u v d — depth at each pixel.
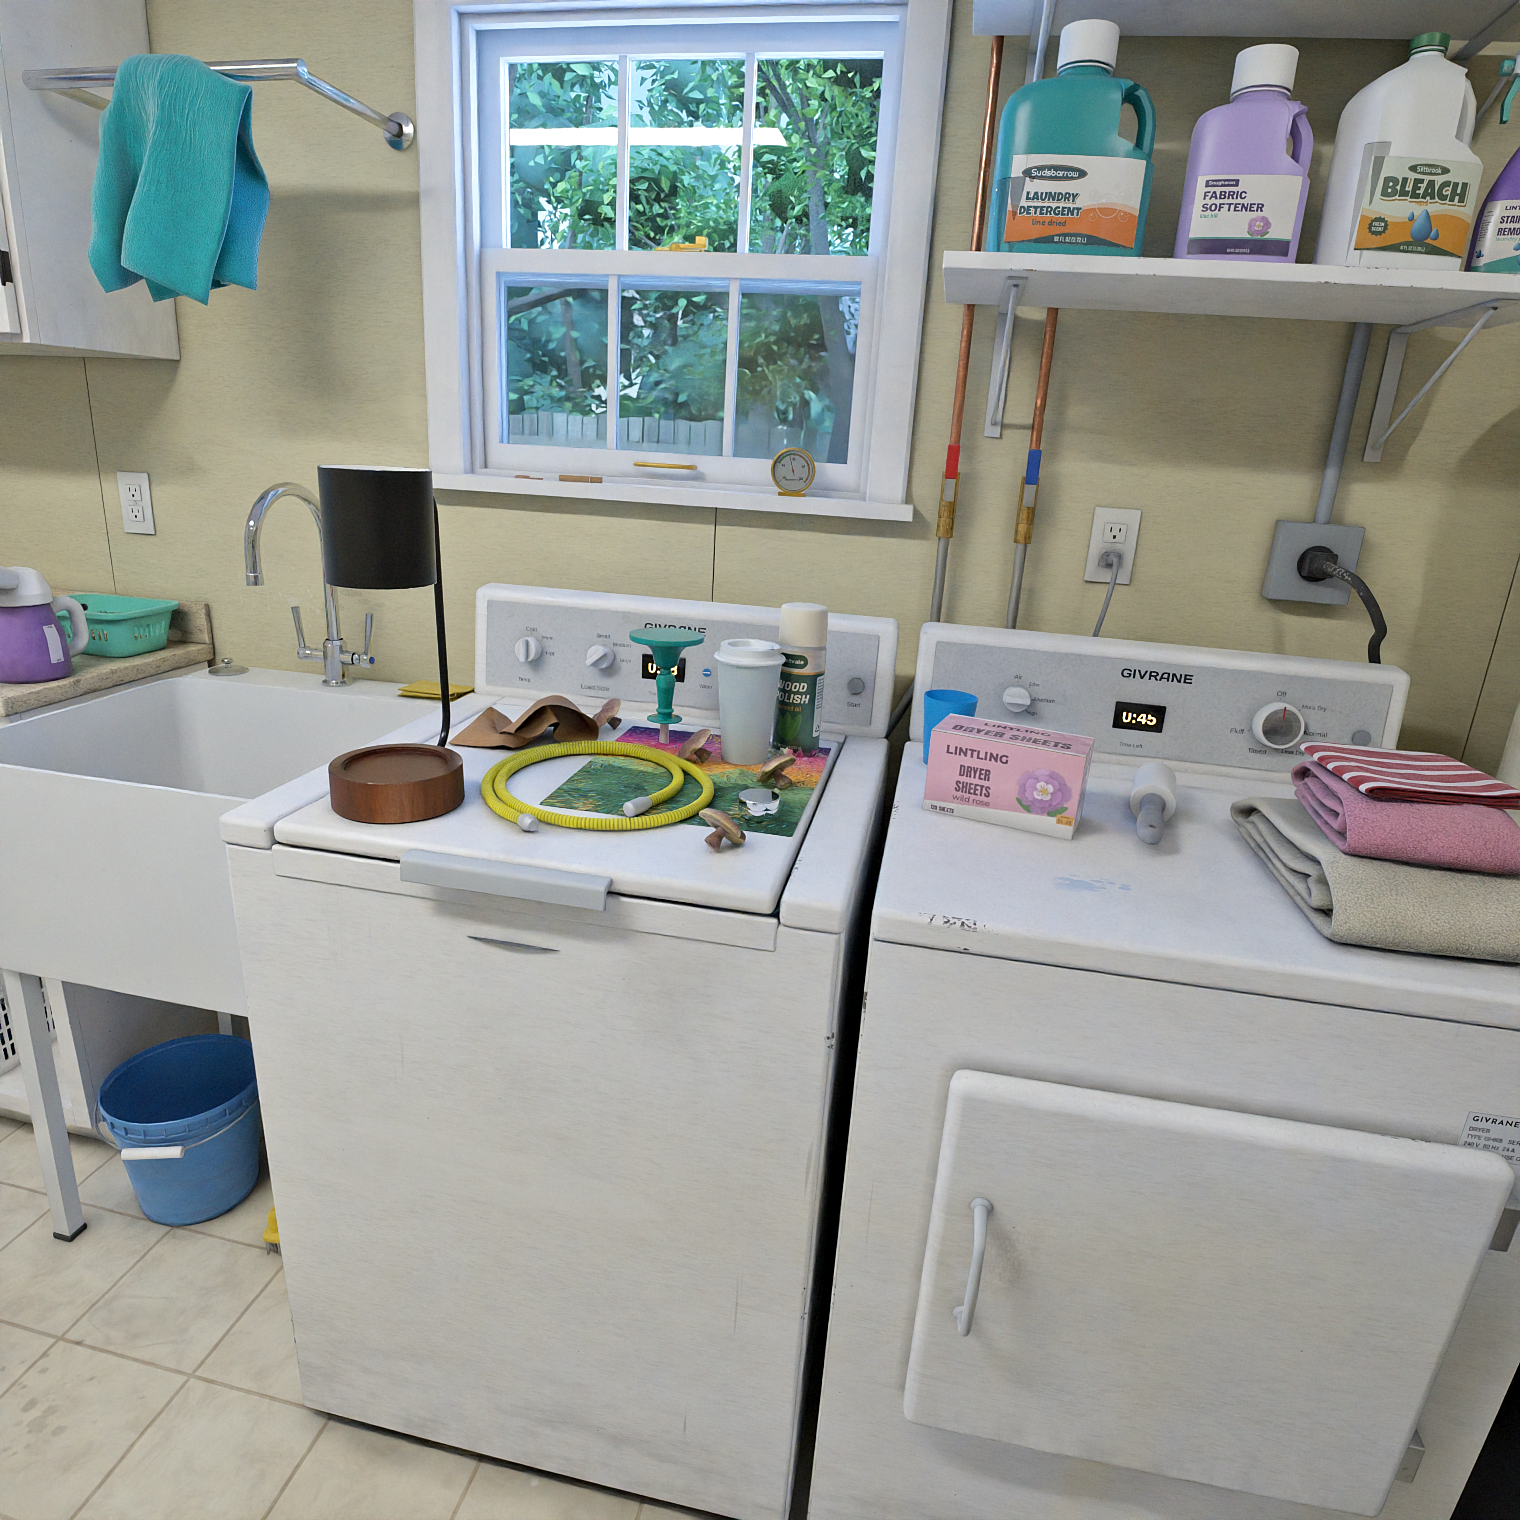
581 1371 1.162
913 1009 0.925
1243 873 1.030
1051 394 1.439
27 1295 1.457
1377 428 1.361
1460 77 1.034
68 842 1.265
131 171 1.319
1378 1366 0.896
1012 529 1.507
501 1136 1.074
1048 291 1.230
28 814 1.262
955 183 1.381
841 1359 1.074
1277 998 0.851
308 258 1.597
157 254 1.307
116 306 1.548
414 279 1.573
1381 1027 0.839
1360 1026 0.843
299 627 1.708
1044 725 1.392
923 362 1.461
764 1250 1.049
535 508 1.649
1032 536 1.504
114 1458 1.234
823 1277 1.369
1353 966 0.845
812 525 1.566
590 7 1.415
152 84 1.260
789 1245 1.040
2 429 1.809
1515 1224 0.837
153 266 1.310
